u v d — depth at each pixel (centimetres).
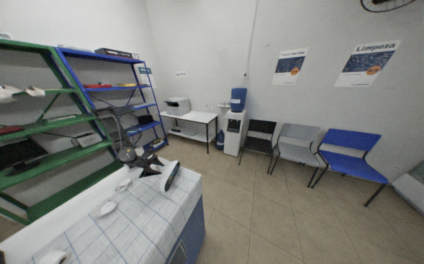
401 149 132.3
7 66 103.5
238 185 156.0
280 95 160.4
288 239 104.8
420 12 92.5
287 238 105.5
